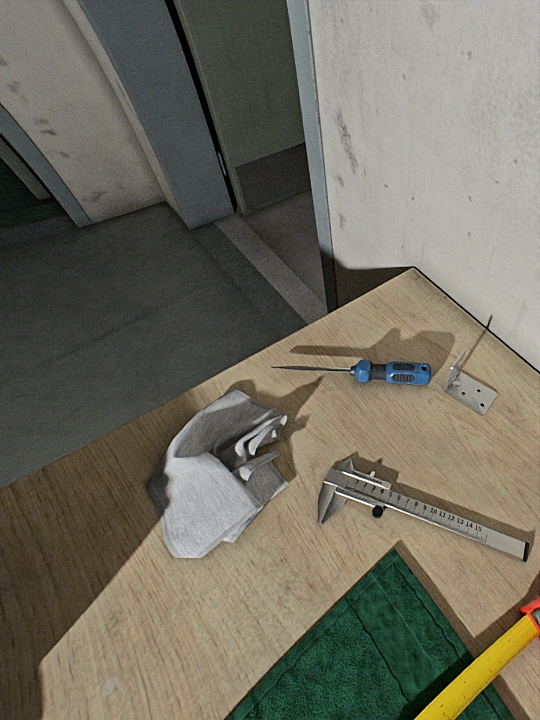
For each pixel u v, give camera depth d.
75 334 1.629
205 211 2.000
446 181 0.576
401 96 0.565
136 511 0.472
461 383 0.594
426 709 0.387
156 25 1.505
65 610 0.425
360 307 0.666
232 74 1.680
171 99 1.646
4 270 1.781
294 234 2.053
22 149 1.704
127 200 2.010
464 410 0.572
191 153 1.804
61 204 1.866
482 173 0.523
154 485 0.484
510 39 0.421
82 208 1.922
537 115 0.435
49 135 1.722
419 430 0.550
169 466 0.473
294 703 0.390
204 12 1.520
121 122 1.819
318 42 0.641
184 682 0.399
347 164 0.740
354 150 0.704
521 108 0.445
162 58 1.560
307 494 0.494
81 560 0.446
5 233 1.897
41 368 1.539
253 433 0.498
